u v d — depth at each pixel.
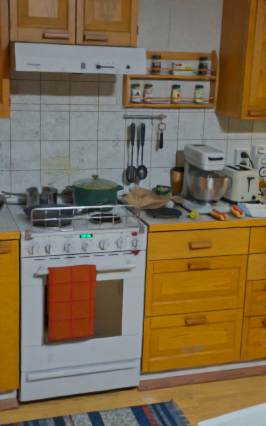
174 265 3.206
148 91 3.493
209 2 3.539
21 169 3.441
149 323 3.244
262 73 3.388
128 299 3.169
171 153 3.684
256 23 3.319
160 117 3.562
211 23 3.571
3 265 2.935
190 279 3.255
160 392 3.364
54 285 2.949
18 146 3.406
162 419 3.120
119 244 3.065
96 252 3.106
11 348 3.045
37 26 2.989
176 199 3.490
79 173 3.545
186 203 3.400
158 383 3.401
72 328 3.028
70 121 3.460
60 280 2.952
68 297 2.985
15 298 2.991
